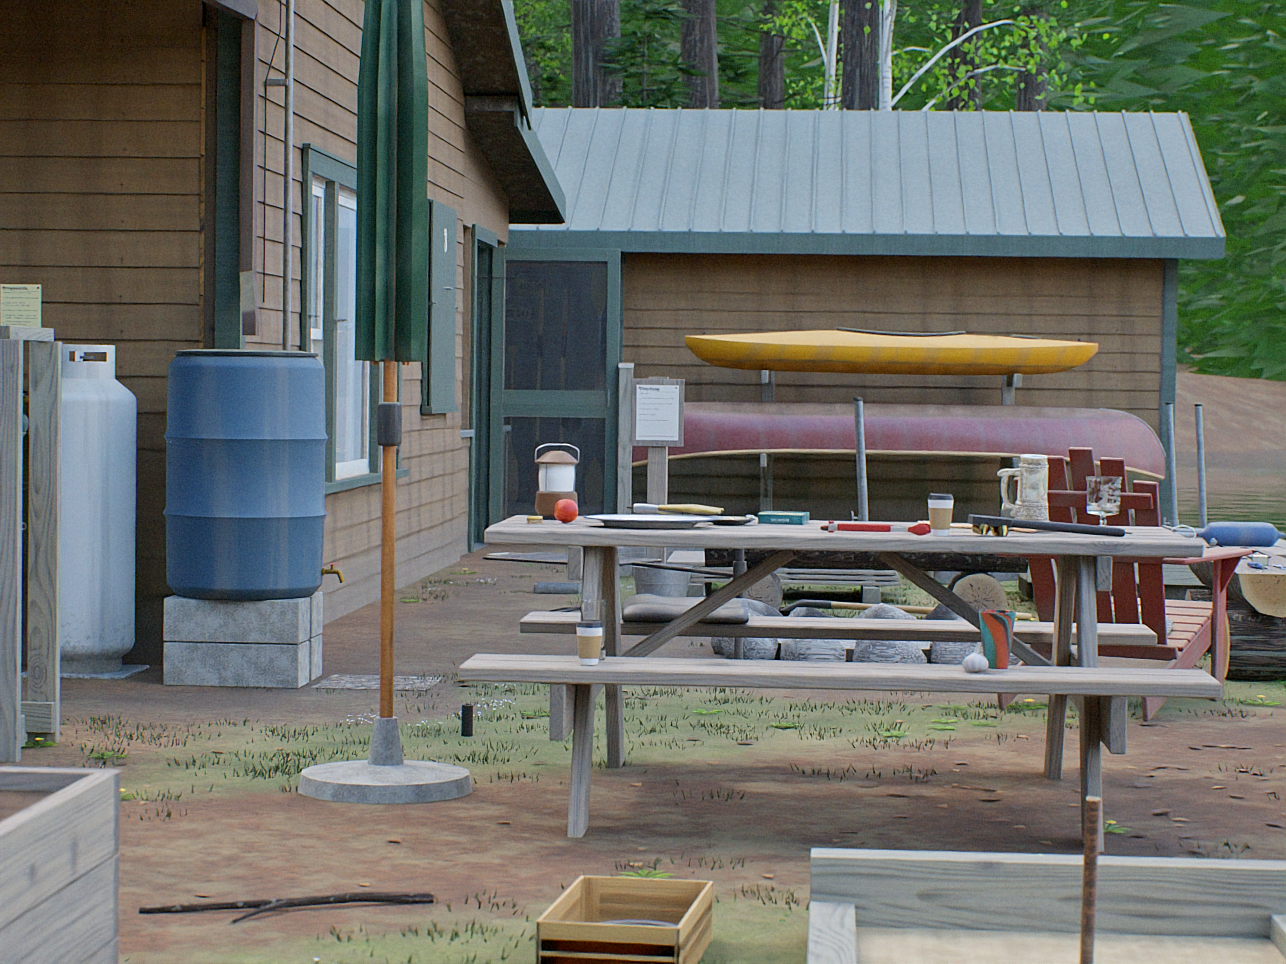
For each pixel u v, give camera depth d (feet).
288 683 30.678
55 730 25.766
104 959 14.578
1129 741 27.121
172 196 32.684
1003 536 21.968
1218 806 22.971
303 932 17.204
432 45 48.094
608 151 68.604
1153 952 16.424
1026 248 63.191
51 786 14.753
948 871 16.993
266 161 34.173
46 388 25.664
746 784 23.833
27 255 32.820
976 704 30.088
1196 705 30.301
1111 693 20.280
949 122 70.008
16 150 32.777
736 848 20.546
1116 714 20.303
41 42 32.705
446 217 49.013
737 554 33.340
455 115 51.120
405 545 46.030
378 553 43.296
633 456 62.359
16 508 24.455
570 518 22.939
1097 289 64.156
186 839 20.586
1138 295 64.079
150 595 32.883
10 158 32.816
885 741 26.641
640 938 15.714
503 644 36.117
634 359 65.025
